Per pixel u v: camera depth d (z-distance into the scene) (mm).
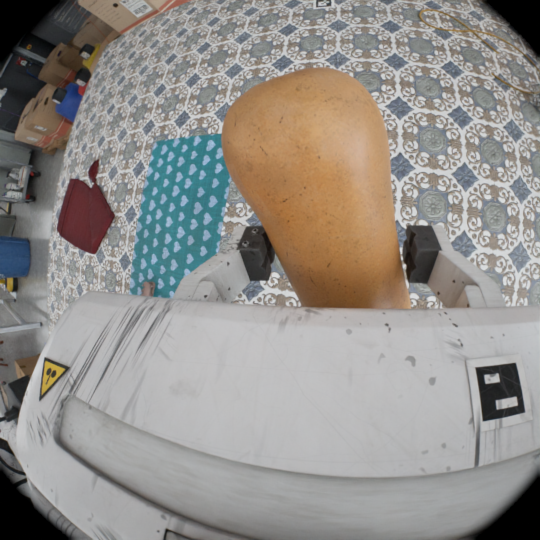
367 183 68
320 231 76
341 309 61
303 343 55
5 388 3384
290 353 54
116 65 605
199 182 461
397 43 331
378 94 351
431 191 330
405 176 343
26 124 1380
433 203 330
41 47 1681
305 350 54
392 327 53
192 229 465
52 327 694
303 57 394
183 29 505
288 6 402
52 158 2041
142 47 562
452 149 315
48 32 1514
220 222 445
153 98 521
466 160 307
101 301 76
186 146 475
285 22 405
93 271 582
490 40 257
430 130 326
